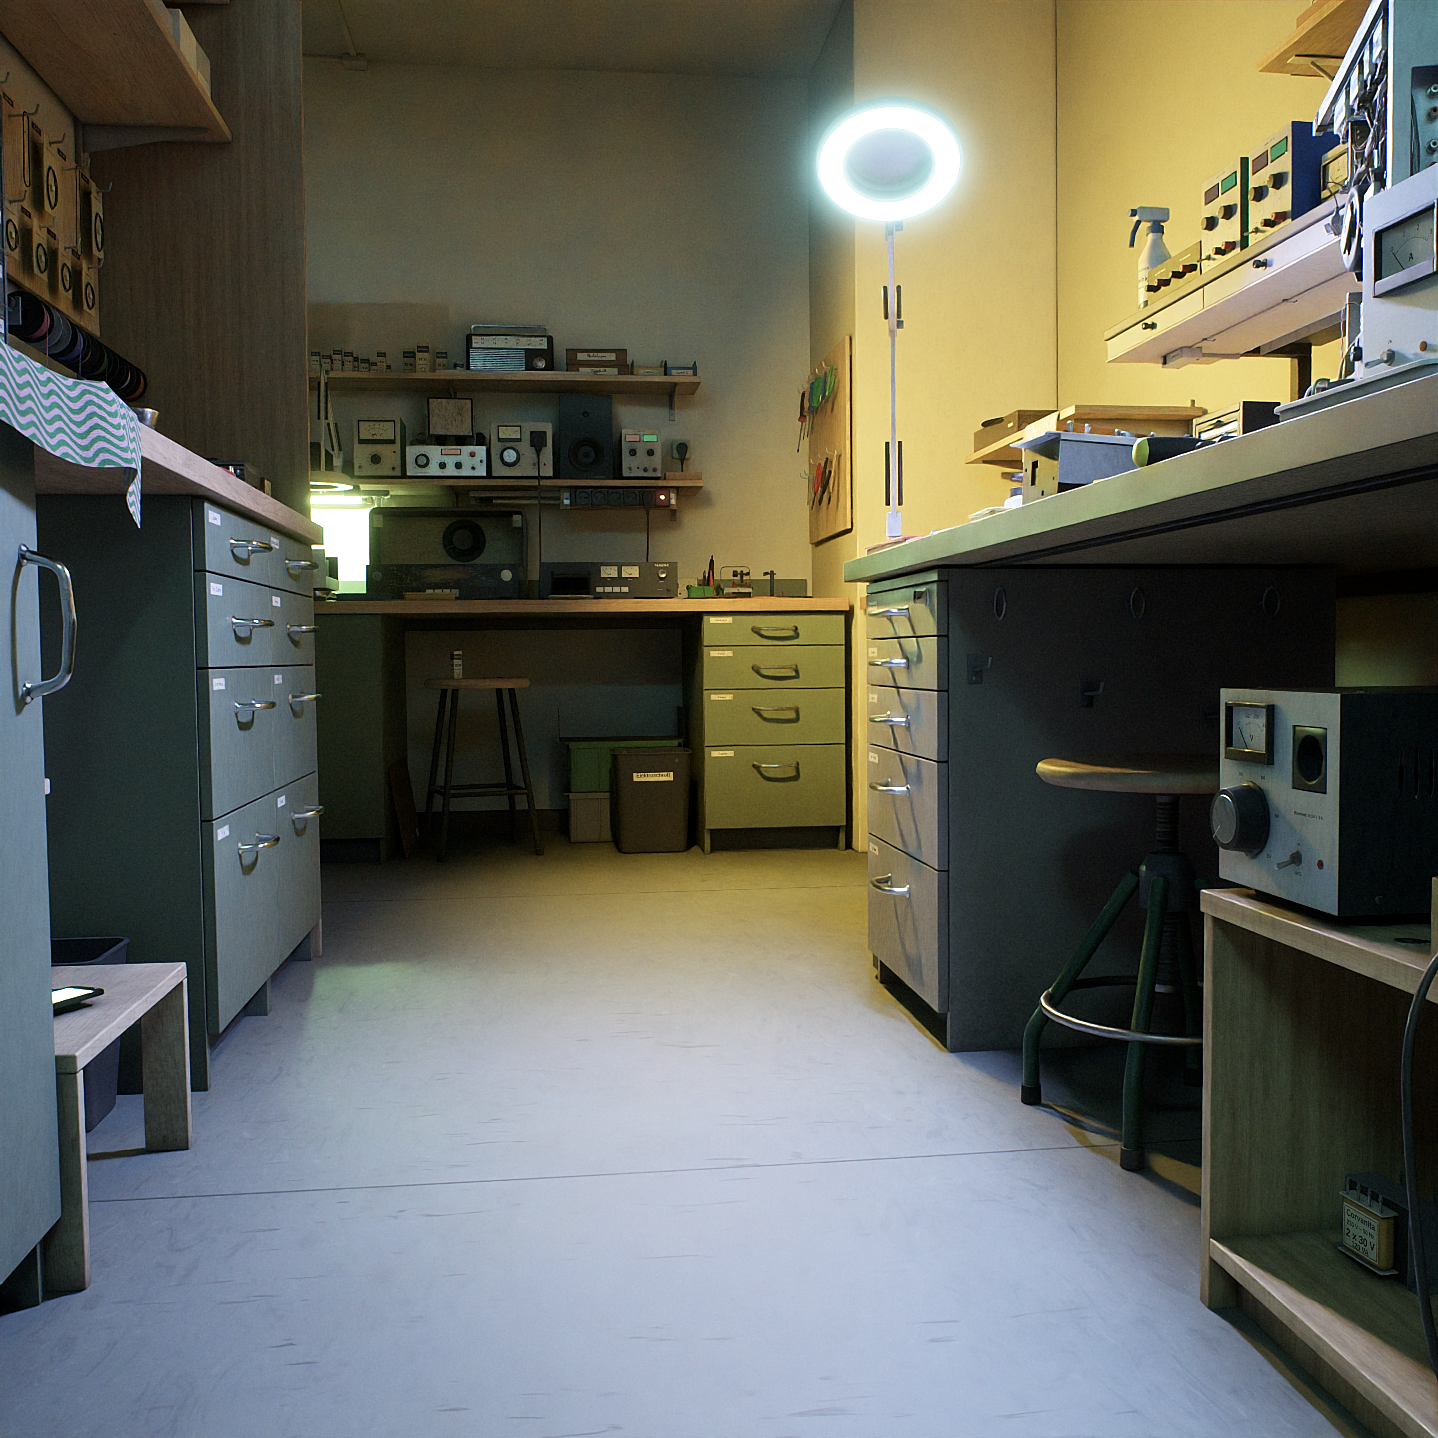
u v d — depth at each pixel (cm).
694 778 465.2
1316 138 208.1
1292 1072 131.3
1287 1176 131.8
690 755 441.1
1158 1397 115.9
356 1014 244.6
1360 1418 111.4
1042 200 434.5
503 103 487.1
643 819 440.4
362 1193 162.4
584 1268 142.0
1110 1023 220.5
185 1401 116.7
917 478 433.5
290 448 286.4
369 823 421.8
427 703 493.4
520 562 489.6
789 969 276.5
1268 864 121.5
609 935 312.1
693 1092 199.2
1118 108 387.3
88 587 196.1
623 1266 142.3
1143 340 253.7
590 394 495.6
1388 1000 132.2
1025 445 169.1
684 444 494.1
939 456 434.1
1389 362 106.4
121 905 198.7
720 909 342.7
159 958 199.7
